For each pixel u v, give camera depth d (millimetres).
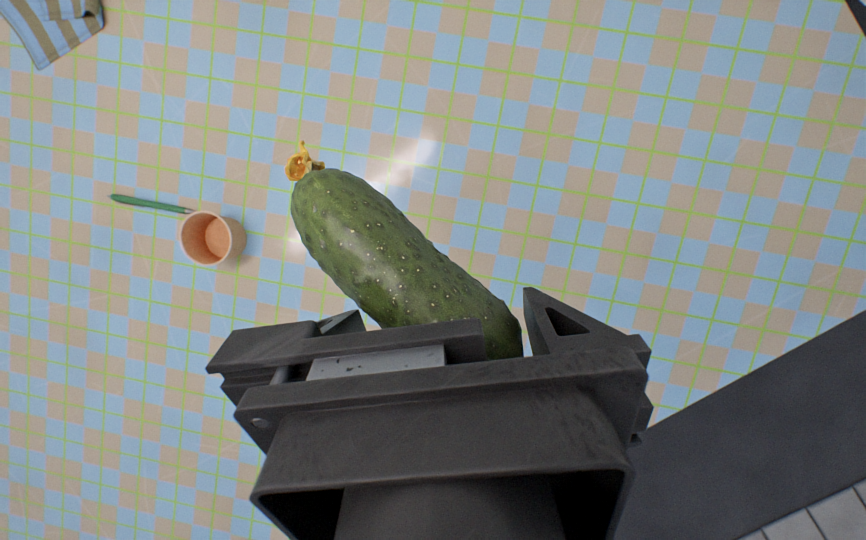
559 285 449
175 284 491
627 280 441
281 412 85
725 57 399
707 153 414
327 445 76
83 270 500
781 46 394
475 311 137
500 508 65
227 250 472
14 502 564
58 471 549
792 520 1378
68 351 519
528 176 434
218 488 530
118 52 454
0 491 564
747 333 438
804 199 412
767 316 433
